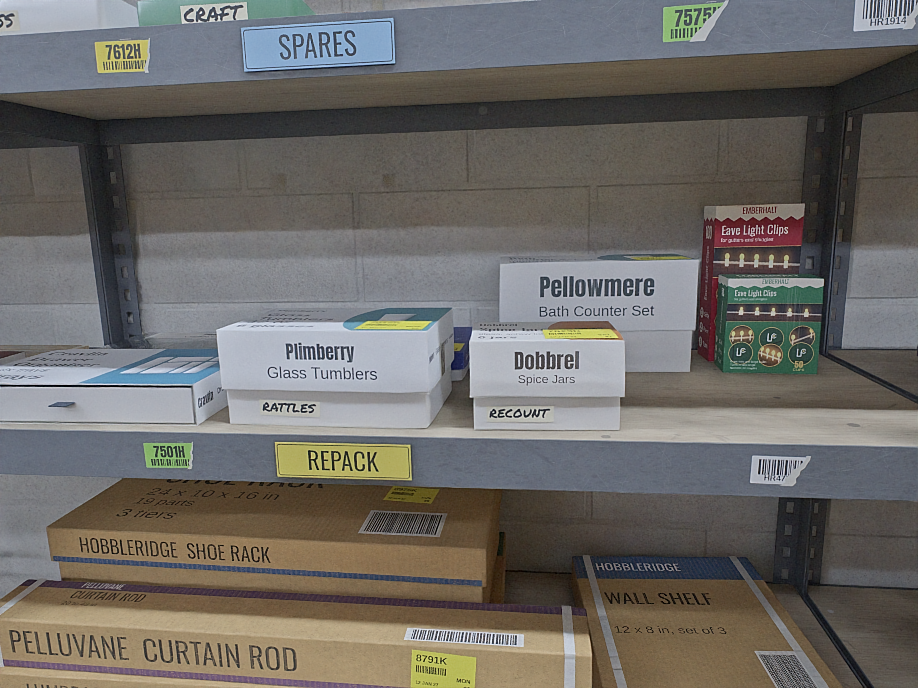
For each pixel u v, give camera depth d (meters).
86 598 0.860
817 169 0.997
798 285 0.878
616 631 0.919
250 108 1.041
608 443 0.654
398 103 1.029
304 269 1.154
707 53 0.575
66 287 1.219
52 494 1.311
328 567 0.863
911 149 0.996
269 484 1.042
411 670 0.759
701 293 1.018
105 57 0.642
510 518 1.200
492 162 1.078
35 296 1.231
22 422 0.764
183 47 0.631
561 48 0.589
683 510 1.152
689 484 0.652
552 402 0.689
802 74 0.878
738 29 0.568
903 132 0.993
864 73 0.880
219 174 1.140
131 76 0.643
